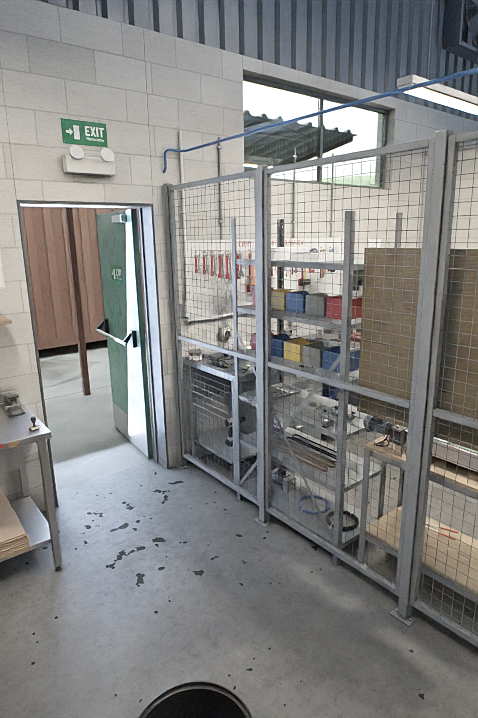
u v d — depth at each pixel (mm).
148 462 4006
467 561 2348
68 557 2815
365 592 2499
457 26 5116
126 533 3040
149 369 3832
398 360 2118
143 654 2143
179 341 3636
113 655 2139
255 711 1872
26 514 2910
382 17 4600
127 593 2520
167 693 1441
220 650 2159
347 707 1881
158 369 3706
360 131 4721
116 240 3888
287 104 4093
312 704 1896
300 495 3231
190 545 2912
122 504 3376
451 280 1862
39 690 1971
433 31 5129
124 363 4190
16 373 3013
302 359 2604
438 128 5344
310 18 4072
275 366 2774
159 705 1415
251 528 3074
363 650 2144
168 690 1440
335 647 2164
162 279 3536
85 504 3382
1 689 1975
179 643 2201
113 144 3123
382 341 2264
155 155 3319
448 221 1819
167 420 3797
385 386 2294
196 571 2682
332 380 2438
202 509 3299
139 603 2449
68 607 2427
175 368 3710
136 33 3077
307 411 2886
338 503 2616
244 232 3924
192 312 3707
